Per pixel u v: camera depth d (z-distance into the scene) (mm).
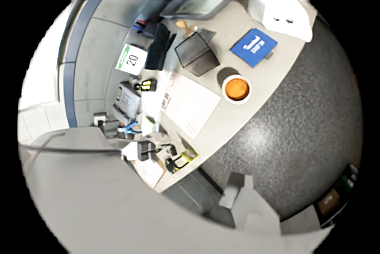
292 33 69
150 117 398
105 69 319
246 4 101
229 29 173
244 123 215
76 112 307
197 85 261
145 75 386
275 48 126
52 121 158
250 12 106
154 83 339
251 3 70
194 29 215
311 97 405
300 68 407
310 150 461
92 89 329
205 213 714
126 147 78
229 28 172
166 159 384
